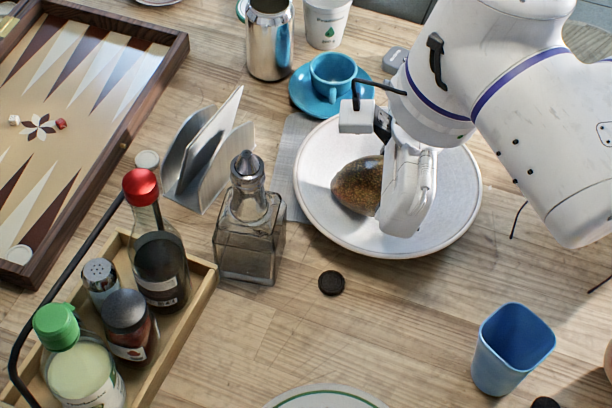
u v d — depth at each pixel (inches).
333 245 34.47
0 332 31.21
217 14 43.75
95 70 40.20
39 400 29.27
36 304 32.05
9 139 37.09
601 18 90.35
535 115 22.55
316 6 42.29
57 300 32.21
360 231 33.91
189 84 40.26
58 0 41.91
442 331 32.07
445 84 25.36
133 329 27.33
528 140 22.70
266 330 31.76
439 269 33.93
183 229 34.66
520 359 30.32
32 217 34.38
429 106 26.48
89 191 34.53
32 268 31.58
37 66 40.20
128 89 39.46
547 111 22.41
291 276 33.39
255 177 28.03
